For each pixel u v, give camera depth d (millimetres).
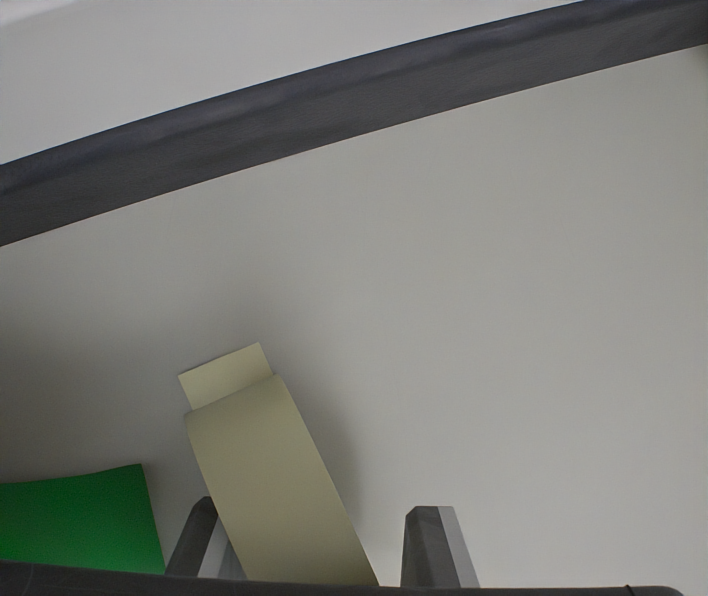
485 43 177
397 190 222
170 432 210
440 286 220
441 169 223
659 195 228
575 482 217
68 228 214
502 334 220
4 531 193
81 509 198
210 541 160
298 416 166
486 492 215
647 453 220
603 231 225
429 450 215
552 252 223
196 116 169
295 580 156
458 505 214
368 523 212
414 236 221
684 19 195
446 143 224
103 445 209
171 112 168
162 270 214
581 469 218
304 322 216
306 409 214
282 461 161
